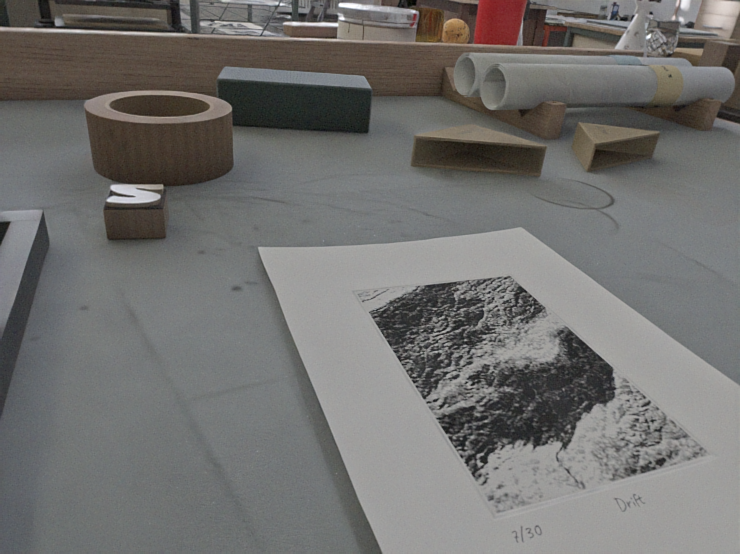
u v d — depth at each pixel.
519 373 0.264
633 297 0.341
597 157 0.601
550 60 0.744
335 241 0.372
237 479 0.198
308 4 5.700
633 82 0.711
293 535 0.181
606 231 0.429
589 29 2.926
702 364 0.276
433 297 0.318
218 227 0.375
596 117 0.797
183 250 0.343
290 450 0.212
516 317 0.307
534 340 0.289
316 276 0.325
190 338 0.267
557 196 0.489
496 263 0.362
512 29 0.948
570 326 0.304
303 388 0.243
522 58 0.726
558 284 0.342
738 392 0.258
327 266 0.337
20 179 0.418
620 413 0.246
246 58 0.693
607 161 0.590
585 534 0.190
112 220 0.341
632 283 0.357
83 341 0.258
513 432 0.229
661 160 0.624
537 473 0.211
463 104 0.789
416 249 0.371
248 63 0.697
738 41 2.934
